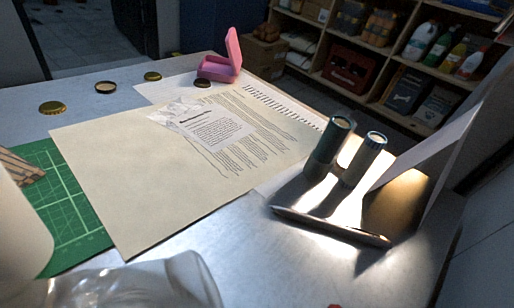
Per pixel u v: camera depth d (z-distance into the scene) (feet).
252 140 1.244
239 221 0.911
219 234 0.862
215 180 1.017
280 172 1.120
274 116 1.415
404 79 6.726
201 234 0.851
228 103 1.446
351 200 1.072
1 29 5.201
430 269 0.896
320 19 7.218
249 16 7.516
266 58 7.359
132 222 0.826
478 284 0.807
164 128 1.193
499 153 1.434
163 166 1.019
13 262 0.591
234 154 1.152
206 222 0.886
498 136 1.375
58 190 0.868
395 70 7.440
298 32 8.348
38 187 0.864
